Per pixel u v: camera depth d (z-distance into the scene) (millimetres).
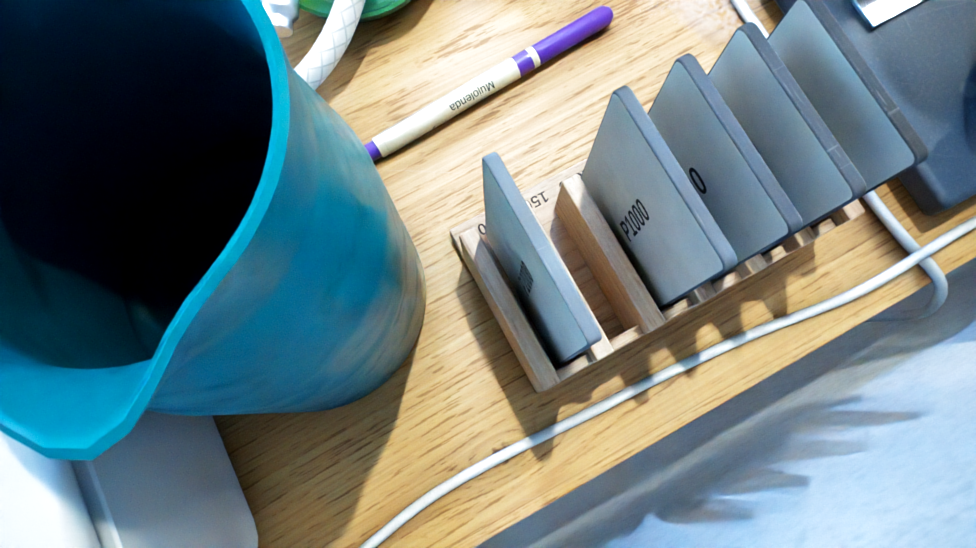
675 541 246
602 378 294
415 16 330
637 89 323
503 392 292
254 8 118
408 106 320
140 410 104
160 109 205
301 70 299
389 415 289
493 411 290
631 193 237
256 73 186
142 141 212
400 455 286
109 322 212
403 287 227
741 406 422
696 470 329
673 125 234
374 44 326
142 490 204
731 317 300
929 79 301
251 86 201
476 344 296
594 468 286
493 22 329
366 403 290
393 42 327
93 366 183
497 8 331
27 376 117
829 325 299
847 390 322
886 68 302
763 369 295
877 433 242
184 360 119
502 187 198
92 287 209
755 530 216
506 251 256
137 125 205
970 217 311
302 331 157
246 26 136
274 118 114
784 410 351
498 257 291
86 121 187
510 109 320
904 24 307
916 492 181
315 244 143
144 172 224
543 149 316
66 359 168
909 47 304
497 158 200
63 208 196
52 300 187
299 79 151
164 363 105
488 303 293
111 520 183
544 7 331
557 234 299
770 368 295
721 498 266
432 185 311
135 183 223
